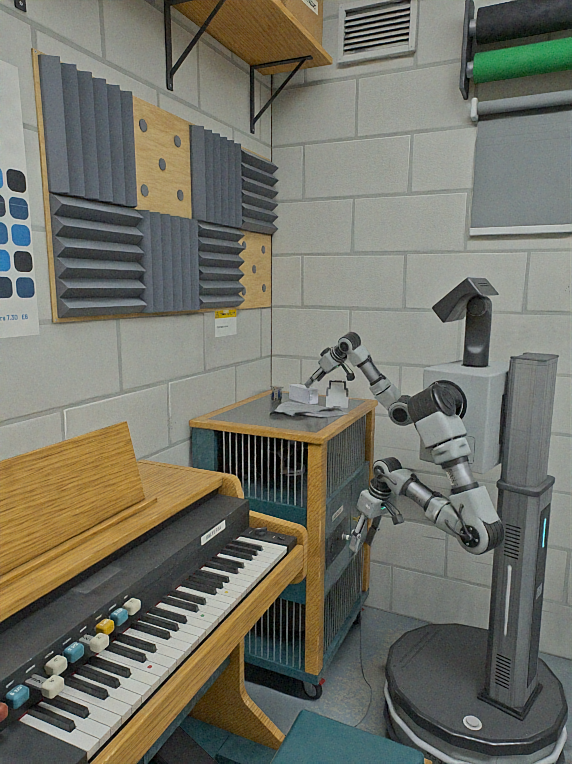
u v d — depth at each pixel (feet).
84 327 4.903
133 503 4.358
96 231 4.744
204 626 3.571
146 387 5.748
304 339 8.083
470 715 5.173
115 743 2.748
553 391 4.951
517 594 5.021
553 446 6.923
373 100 7.167
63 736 2.726
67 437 4.823
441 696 5.397
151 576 3.729
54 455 3.776
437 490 7.615
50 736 2.710
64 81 4.406
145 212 5.311
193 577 4.096
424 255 7.197
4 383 4.218
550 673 5.749
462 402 4.864
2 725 2.749
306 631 6.159
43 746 2.654
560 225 6.441
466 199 6.895
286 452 6.777
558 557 7.107
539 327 6.777
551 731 5.023
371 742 3.788
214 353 6.882
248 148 7.249
